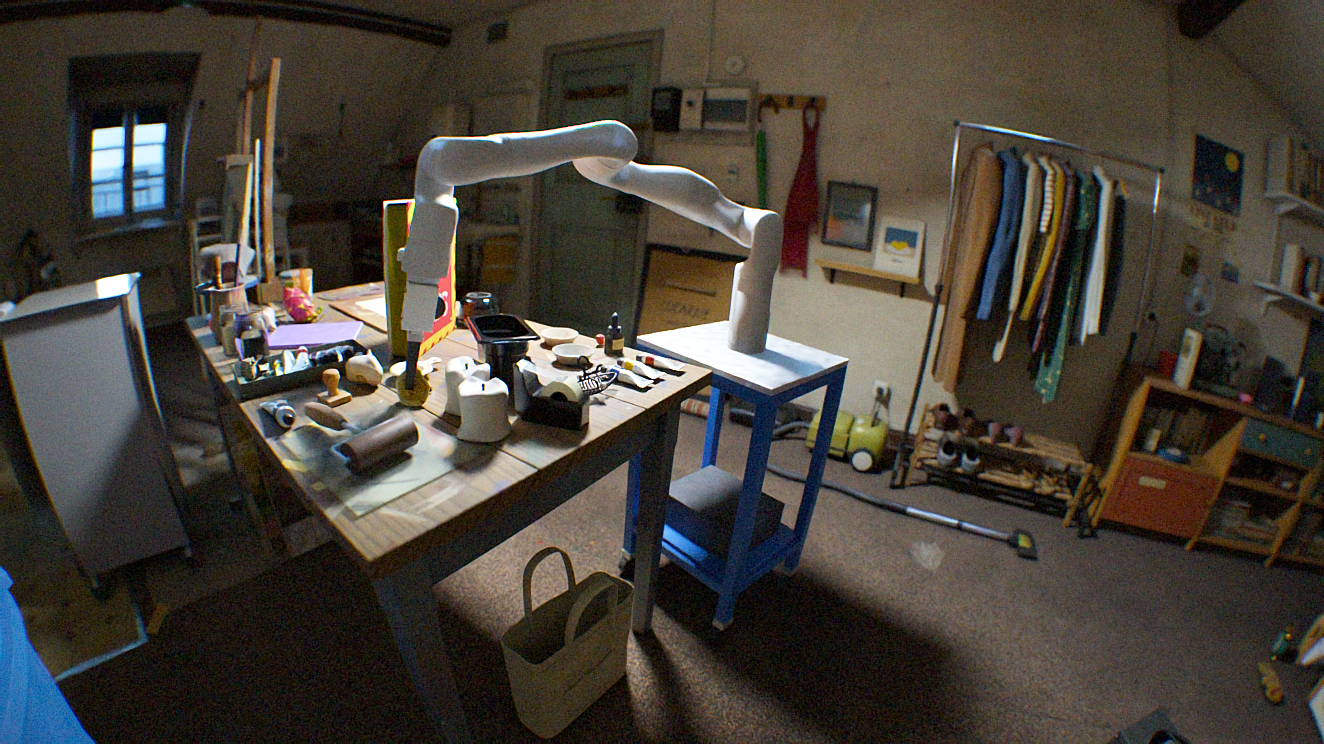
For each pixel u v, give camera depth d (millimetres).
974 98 1824
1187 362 1267
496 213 3329
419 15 3038
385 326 1086
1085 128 1565
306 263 2983
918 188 2077
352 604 1109
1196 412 1382
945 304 2016
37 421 578
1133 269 1574
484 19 3234
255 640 875
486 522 624
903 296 2228
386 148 3872
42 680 151
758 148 2382
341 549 1307
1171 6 1090
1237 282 1235
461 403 633
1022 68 1656
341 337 975
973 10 1694
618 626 971
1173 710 633
